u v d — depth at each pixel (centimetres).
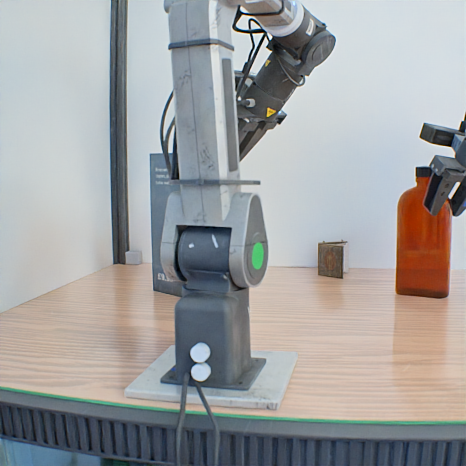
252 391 57.2
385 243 124.1
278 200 127.5
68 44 109.1
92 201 122.7
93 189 123.1
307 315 88.9
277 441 50.7
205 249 59.2
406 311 89.4
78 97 114.7
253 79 90.9
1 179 89.5
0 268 89.6
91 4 117.4
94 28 119.7
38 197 101.1
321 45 80.3
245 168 128.1
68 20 108.2
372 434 49.5
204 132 57.3
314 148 124.8
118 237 133.1
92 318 87.6
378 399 56.5
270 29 74.4
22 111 94.7
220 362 57.6
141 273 122.7
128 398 57.6
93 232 123.4
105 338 77.7
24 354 70.0
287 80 82.5
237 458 51.6
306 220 126.9
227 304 57.4
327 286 108.6
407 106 120.0
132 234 134.8
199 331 57.8
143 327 83.2
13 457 112.4
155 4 127.8
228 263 58.2
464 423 50.2
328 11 120.8
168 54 128.6
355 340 76.0
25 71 94.7
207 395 56.2
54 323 84.4
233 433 51.2
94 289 107.5
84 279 116.4
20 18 91.5
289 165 126.2
